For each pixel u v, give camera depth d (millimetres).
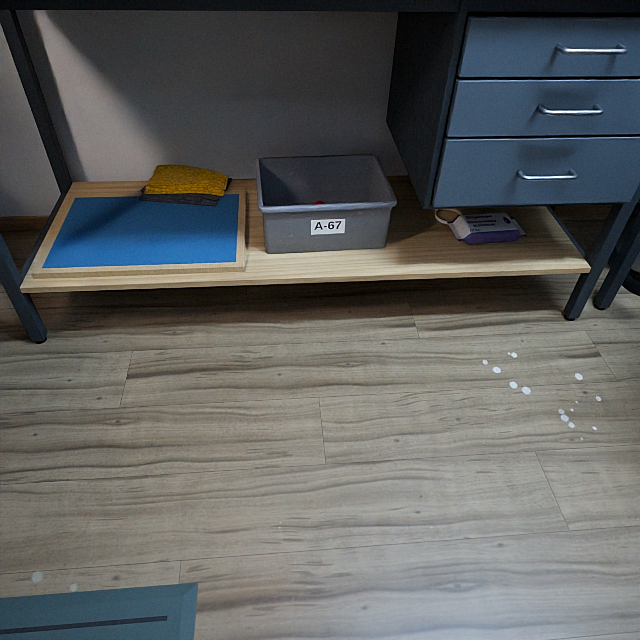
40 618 948
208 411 1292
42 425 1251
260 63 1524
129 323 1508
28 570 1012
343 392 1345
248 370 1391
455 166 1150
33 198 1755
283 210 1325
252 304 1580
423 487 1159
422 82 1200
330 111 1638
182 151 1687
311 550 1053
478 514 1117
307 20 1457
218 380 1364
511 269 1408
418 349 1462
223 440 1233
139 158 1691
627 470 1202
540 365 1430
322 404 1316
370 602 986
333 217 1369
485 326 1535
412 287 1656
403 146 1395
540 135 1117
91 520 1086
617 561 1052
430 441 1245
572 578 1026
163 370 1384
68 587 992
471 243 1468
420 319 1550
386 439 1246
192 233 1460
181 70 1519
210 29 1452
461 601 991
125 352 1427
